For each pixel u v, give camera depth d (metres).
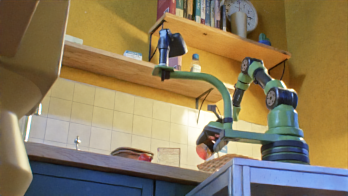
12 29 0.192
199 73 1.381
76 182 1.410
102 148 2.093
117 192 1.461
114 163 1.437
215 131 1.660
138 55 2.236
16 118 0.230
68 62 2.116
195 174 1.561
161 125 2.279
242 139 1.319
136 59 2.108
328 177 1.099
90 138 2.081
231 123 1.329
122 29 2.371
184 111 2.372
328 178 1.098
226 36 2.433
